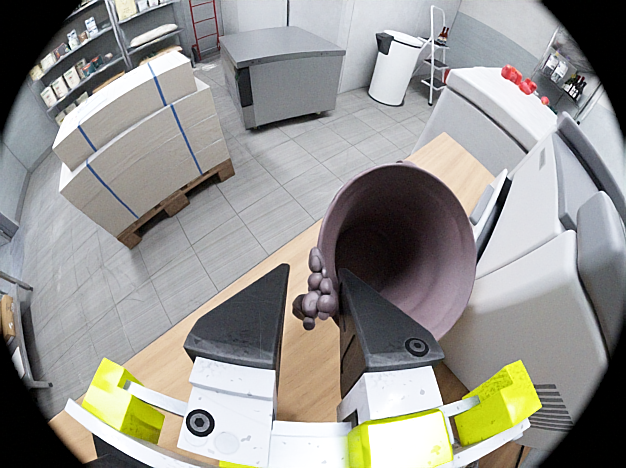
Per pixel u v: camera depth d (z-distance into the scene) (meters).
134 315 0.848
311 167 1.333
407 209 0.145
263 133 1.462
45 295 0.746
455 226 0.126
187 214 1.133
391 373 0.052
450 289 0.123
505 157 0.475
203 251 1.044
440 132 0.627
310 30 1.382
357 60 1.557
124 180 0.736
